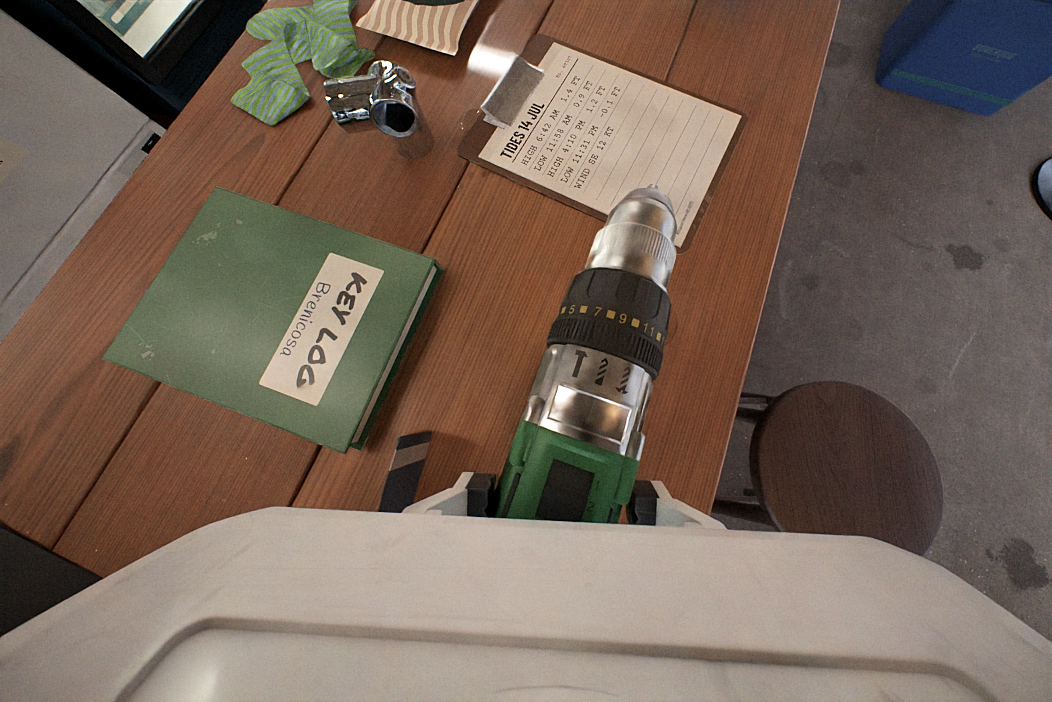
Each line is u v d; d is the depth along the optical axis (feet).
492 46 1.537
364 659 0.197
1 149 3.416
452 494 0.415
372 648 0.203
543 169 1.363
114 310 1.252
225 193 1.250
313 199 1.356
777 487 1.886
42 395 1.181
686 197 1.329
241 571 0.249
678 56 1.516
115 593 0.211
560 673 0.192
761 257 1.285
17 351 1.218
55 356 1.213
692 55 1.517
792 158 1.387
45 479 1.116
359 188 1.367
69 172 3.874
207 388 1.082
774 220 1.321
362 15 1.587
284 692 0.178
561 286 1.264
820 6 1.581
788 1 1.590
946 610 0.232
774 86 1.474
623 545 0.288
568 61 1.493
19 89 3.392
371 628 0.209
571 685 0.186
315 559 0.263
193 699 0.174
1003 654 0.202
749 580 0.254
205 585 0.235
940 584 0.255
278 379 1.088
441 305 1.249
